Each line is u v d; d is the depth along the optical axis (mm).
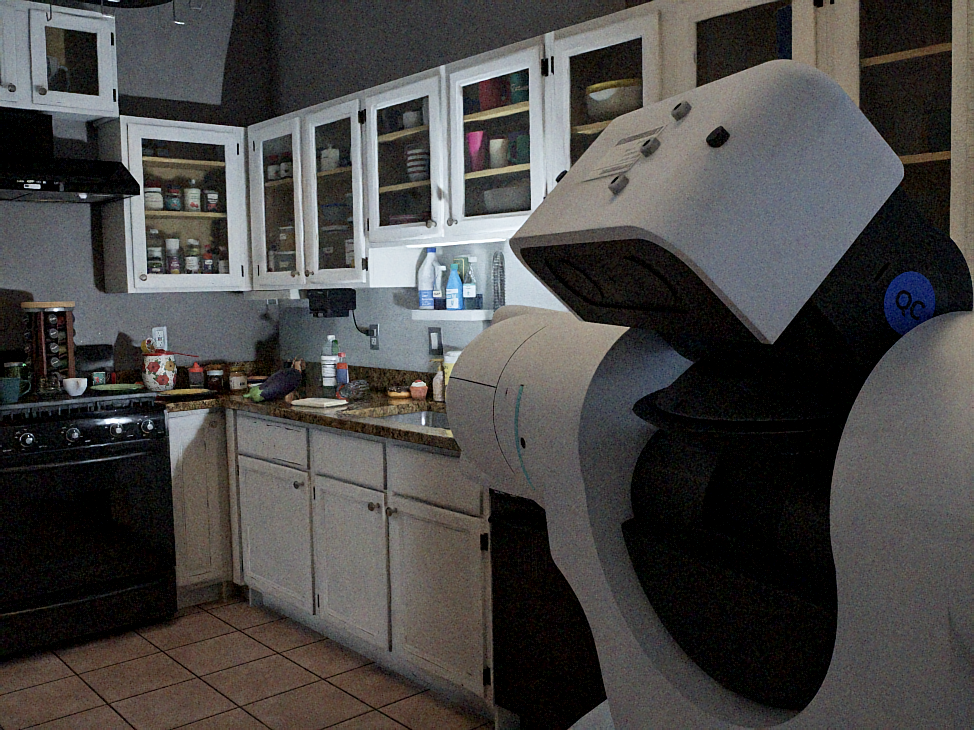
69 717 2966
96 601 3579
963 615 211
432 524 2925
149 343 4137
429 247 3778
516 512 2635
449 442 2778
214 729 2875
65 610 3503
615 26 2583
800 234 239
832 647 263
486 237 3082
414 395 3760
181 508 3880
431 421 3656
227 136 4236
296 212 3959
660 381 368
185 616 3896
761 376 291
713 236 232
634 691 349
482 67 3010
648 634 344
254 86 4641
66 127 4057
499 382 424
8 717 2968
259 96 4662
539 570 2580
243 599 4103
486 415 431
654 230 234
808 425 296
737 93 249
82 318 4146
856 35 2068
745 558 307
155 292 4361
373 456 3135
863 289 253
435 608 2944
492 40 3436
